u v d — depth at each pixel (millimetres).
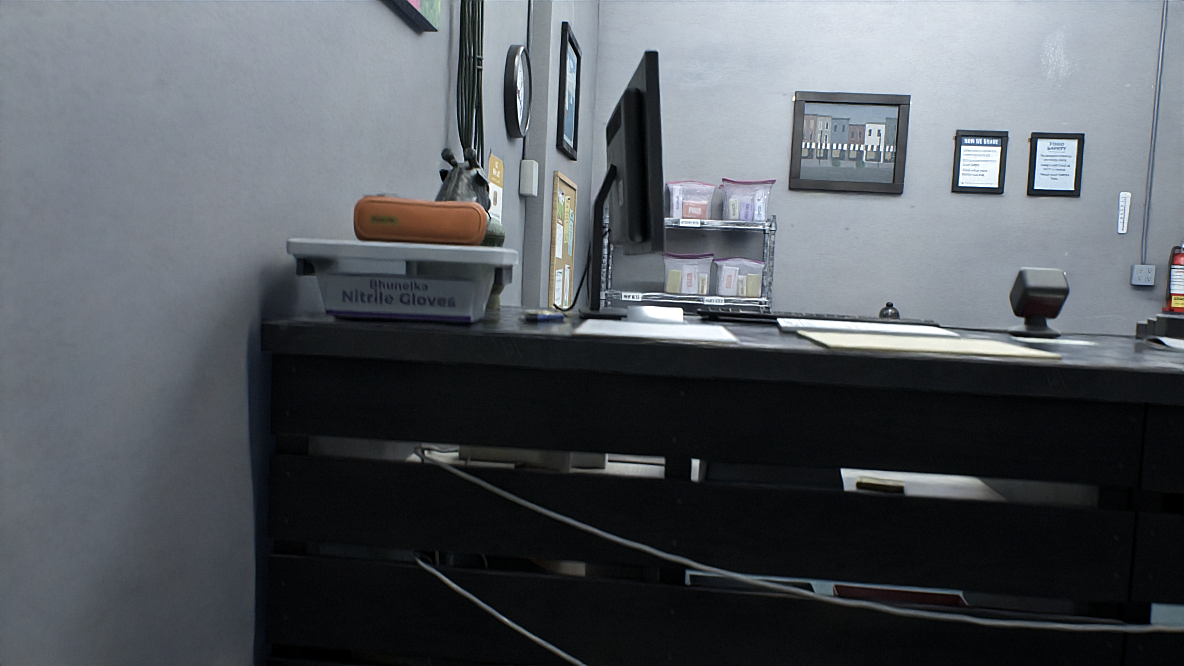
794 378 1208
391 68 1826
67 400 908
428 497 1301
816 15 4870
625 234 1524
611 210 1781
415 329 1254
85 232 921
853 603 1247
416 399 1294
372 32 1708
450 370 1287
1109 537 1217
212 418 1194
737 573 1268
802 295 4979
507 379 1280
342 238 1613
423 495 1302
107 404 972
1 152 803
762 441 1253
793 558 1259
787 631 1268
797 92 4874
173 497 1110
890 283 4931
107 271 960
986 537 1232
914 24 4827
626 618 1288
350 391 1302
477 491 1294
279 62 1332
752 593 1269
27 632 868
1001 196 4847
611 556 1282
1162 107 4741
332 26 1519
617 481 1274
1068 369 1175
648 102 1409
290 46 1365
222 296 1203
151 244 1036
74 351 914
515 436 1284
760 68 4916
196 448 1158
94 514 960
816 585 3486
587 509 1281
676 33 4944
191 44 1097
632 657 1291
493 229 1785
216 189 1173
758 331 1495
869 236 4924
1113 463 1211
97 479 962
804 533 1255
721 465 1514
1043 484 1501
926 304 4921
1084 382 1174
